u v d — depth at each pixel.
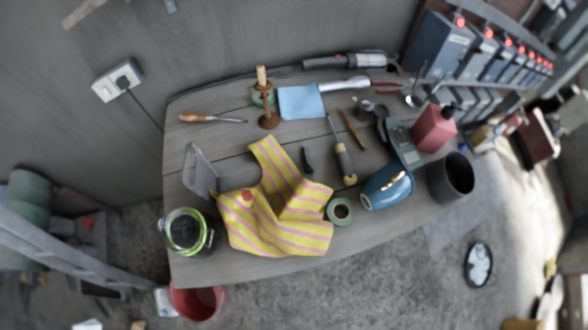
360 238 0.426
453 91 0.849
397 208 0.448
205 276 0.398
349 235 0.430
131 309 0.997
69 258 0.419
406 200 0.454
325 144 0.517
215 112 0.566
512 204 1.213
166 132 0.549
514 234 1.092
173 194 0.474
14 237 0.275
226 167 0.499
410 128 0.536
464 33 0.380
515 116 1.170
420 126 0.470
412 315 0.985
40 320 0.684
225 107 0.572
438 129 0.400
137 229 1.254
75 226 1.070
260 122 0.539
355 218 0.444
